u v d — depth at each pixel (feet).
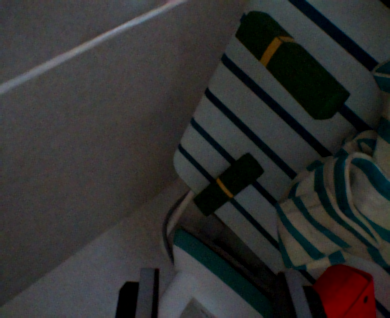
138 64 1.868
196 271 2.146
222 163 1.843
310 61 1.257
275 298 0.645
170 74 2.158
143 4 1.577
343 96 1.221
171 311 2.028
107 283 3.116
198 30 2.028
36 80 1.458
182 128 2.857
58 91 1.595
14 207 1.991
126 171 2.698
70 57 1.118
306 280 1.848
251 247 1.978
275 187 1.715
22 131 1.611
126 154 2.501
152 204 3.510
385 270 1.556
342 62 1.304
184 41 2.010
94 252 3.200
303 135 1.518
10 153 1.657
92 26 1.463
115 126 2.142
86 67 1.612
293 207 1.335
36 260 2.693
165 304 2.042
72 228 2.743
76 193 2.392
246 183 1.666
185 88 2.417
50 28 1.324
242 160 1.686
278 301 0.626
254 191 1.800
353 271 1.602
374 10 1.172
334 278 1.592
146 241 3.347
